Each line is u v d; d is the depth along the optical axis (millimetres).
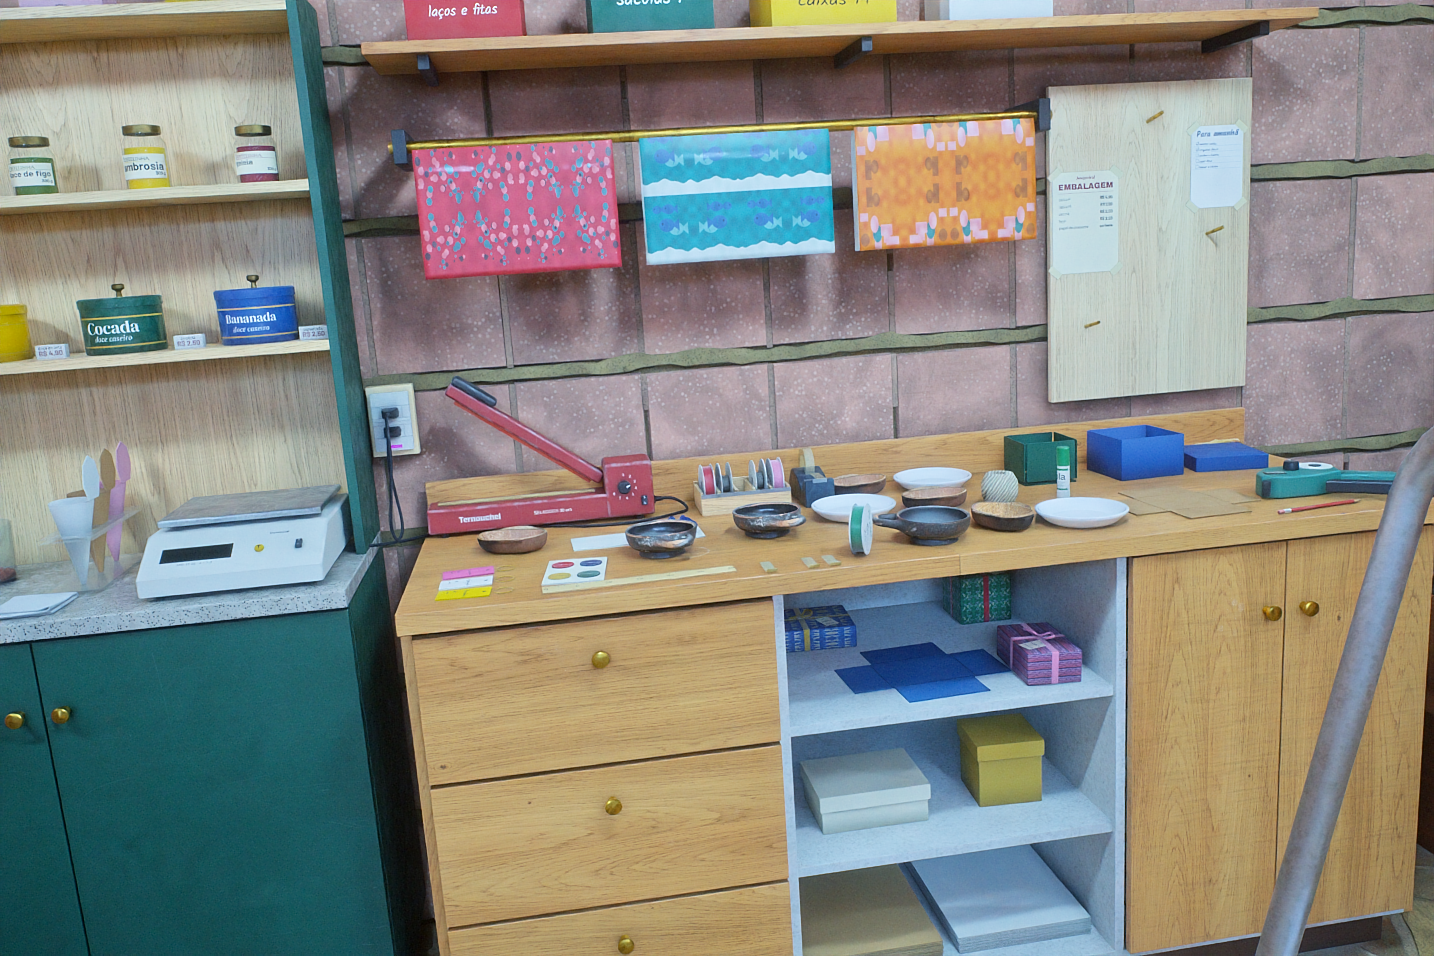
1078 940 2100
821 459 2393
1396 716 2041
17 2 2047
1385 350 2602
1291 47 2436
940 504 2123
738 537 2042
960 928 2102
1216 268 2456
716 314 2346
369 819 1954
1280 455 2619
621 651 1792
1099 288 2423
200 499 2124
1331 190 2507
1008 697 1954
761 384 2390
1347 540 1960
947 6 2111
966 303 2427
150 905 1922
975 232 2204
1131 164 2385
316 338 2073
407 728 2402
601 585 1789
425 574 1932
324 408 2227
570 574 1859
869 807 2049
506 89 2203
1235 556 1931
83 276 2117
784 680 1866
